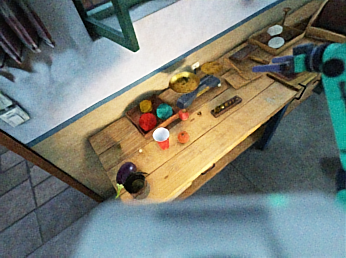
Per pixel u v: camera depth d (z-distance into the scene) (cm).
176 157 95.4
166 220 15.4
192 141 99.6
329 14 123.1
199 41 119.9
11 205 179.1
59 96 88.3
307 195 17.5
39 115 88.1
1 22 58.0
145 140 104.6
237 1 118.2
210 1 106.2
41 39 68.1
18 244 157.0
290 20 153.9
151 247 13.1
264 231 13.2
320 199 16.2
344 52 36.3
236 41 142.1
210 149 95.2
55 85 84.2
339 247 11.5
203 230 13.8
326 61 37.7
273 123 142.6
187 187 143.4
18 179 195.6
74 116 99.4
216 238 12.4
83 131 108.9
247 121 101.8
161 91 127.1
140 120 102.7
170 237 13.0
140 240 13.8
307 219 13.8
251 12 132.2
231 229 13.6
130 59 98.7
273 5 142.1
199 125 105.0
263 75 120.8
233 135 98.0
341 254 11.1
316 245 11.8
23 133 88.8
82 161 123.0
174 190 85.7
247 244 11.6
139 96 118.1
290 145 172.7
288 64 49.0
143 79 111.8
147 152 99.7
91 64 88.1
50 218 166.0
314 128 179.2
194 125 105.6
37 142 95.8
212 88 120.8
